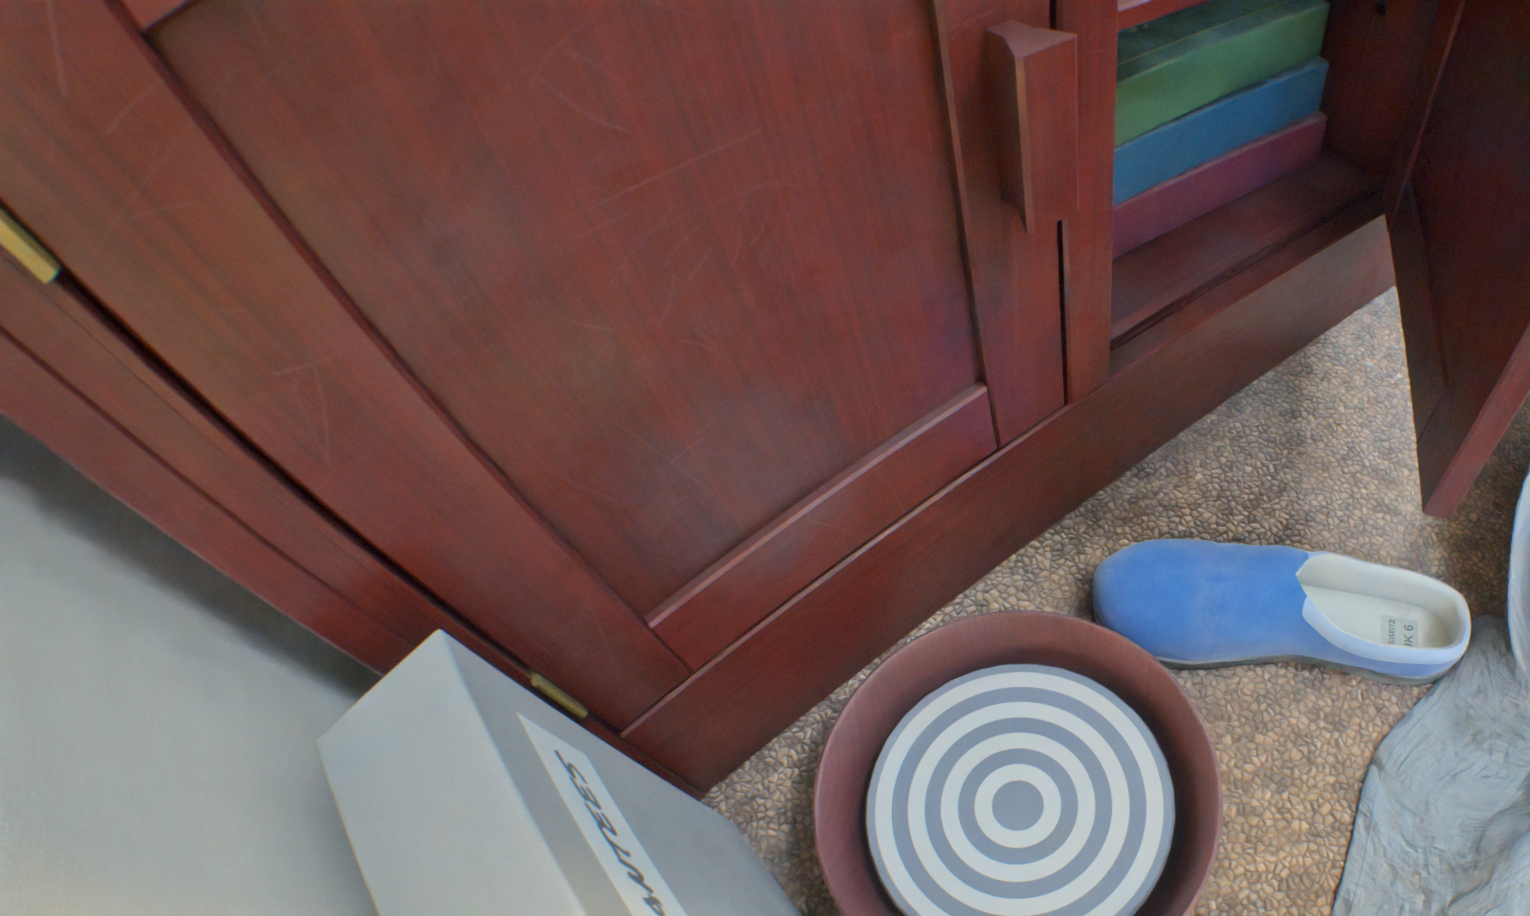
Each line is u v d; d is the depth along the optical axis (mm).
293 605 234
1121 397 577
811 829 548
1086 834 492
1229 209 634
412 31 154
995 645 543
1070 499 636
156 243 132
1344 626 600
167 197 127
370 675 355
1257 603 548
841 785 498
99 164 108
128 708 169
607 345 283
